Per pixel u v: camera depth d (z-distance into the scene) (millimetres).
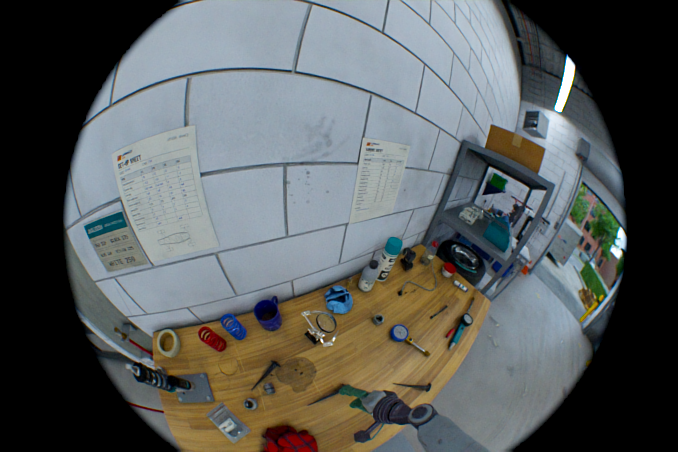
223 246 329
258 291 475
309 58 203
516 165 462
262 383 289
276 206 362
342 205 478
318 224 467
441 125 519
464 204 1263
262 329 443
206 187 244
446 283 745
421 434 81
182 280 288
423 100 402
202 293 346
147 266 202
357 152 401
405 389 322
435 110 455
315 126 305
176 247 248
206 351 303
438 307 614
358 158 422
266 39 137
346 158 394
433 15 169
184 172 199
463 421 415
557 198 1450
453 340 448
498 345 1025
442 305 623
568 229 2121
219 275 358
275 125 260
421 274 788
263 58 163
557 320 940
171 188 194
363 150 405
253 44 133
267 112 237
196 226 264
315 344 441
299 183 364
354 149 391
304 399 278
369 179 477
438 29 219
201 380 209
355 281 702
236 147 242
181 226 239
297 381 324
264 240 392
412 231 875
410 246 989
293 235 444
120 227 123
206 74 128
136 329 185
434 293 683
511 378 594
